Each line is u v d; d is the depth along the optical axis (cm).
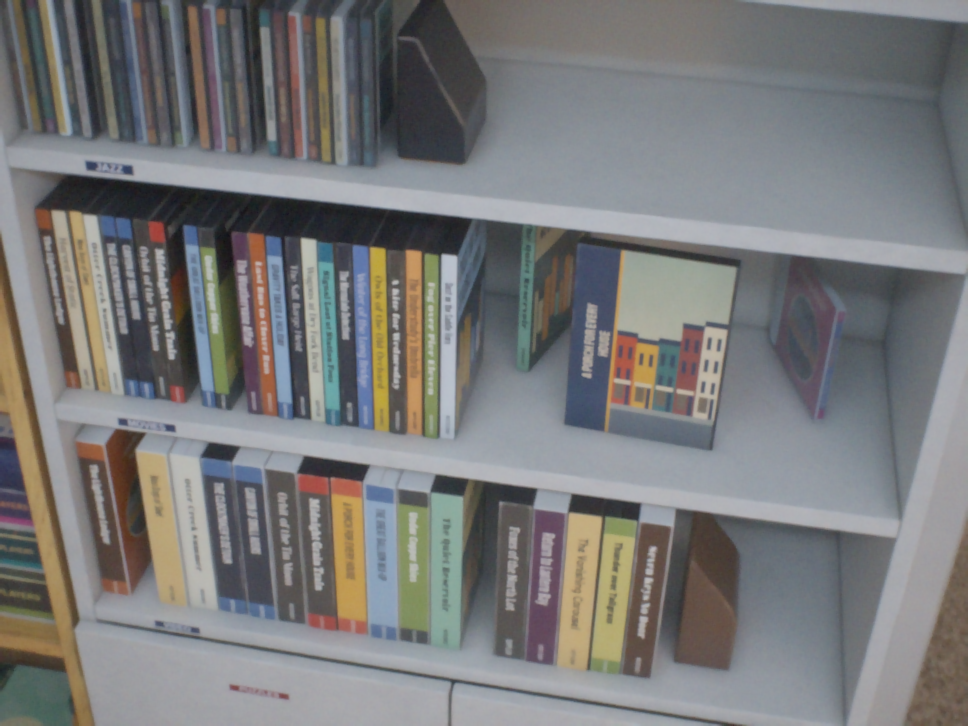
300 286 114.0
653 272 111.2
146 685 140.6
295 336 117.0
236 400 124.0
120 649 138.1
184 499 130.0
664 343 114.6
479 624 137.2
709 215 101.3
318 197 105.6
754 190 104.9
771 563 145.6
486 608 139.1
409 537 126.9
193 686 139.1
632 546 122.2
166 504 130.4
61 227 115.3
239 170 105.8
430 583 129.7
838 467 118.1
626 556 123.0
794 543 148.4
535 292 124.5
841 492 115.2
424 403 118.2
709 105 118.2
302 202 116.4
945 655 207.7
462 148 106.1
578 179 105.7
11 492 137.0
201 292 116.2
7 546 140.8
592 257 111.9
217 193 117.7
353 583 131.8
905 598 154.8
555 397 125.8
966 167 103.3
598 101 118.4
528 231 120.7
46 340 120.4
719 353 113.7
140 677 140.0
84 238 115.6
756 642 135.9
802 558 146.4
